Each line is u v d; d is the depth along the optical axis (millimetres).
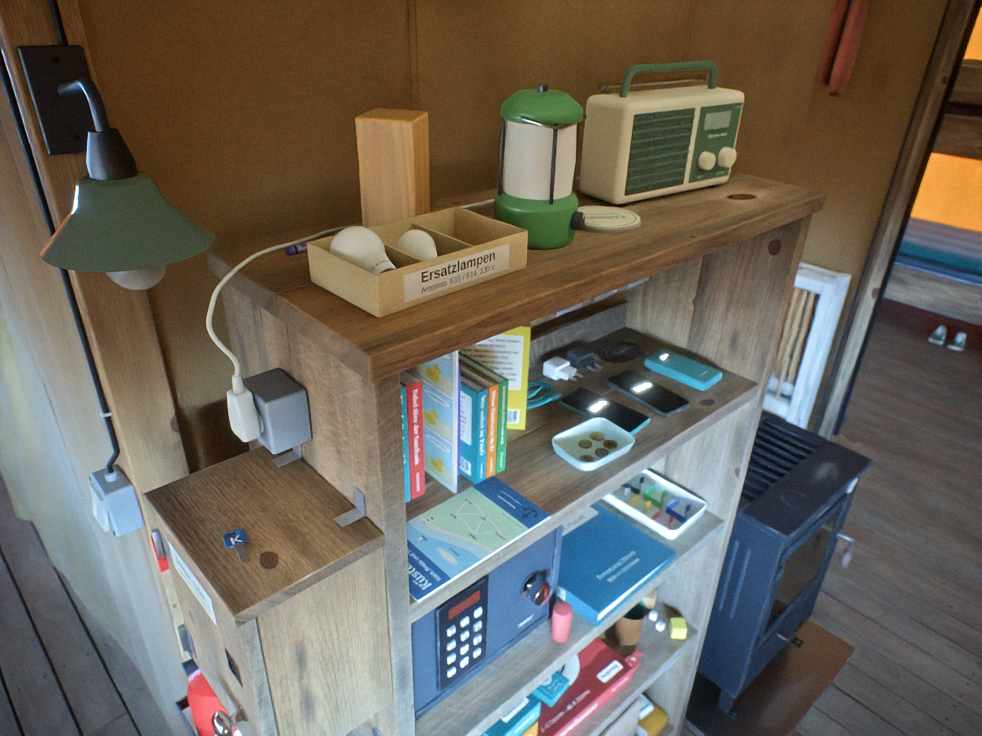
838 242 2873
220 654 774
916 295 4050
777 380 3052
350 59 944
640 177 1036
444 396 959
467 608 1040
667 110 1017
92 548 2033
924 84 2449
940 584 2452
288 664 724
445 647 1039
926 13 2410
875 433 3263
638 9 1275
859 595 2393
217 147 879
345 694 810
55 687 1996
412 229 837
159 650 1584
